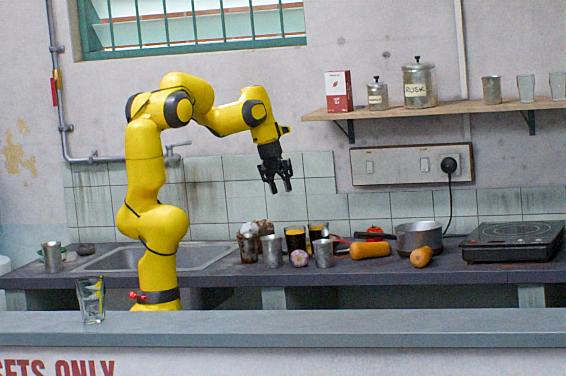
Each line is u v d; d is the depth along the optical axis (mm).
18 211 5445
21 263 5481
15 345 2789
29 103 5347
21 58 5325
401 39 4839
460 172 4782
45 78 5307
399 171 4873
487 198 4826
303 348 2611
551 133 4728
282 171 4636
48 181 5379
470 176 4795
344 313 2689
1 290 5240
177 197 5202
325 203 5019
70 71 5268
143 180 4167
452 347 2496
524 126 4754
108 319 2814
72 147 5320
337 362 2594
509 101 4638
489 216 4835
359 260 4615
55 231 5407
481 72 4769
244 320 2707
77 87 5270
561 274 4229
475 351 2504
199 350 2681
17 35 5314
